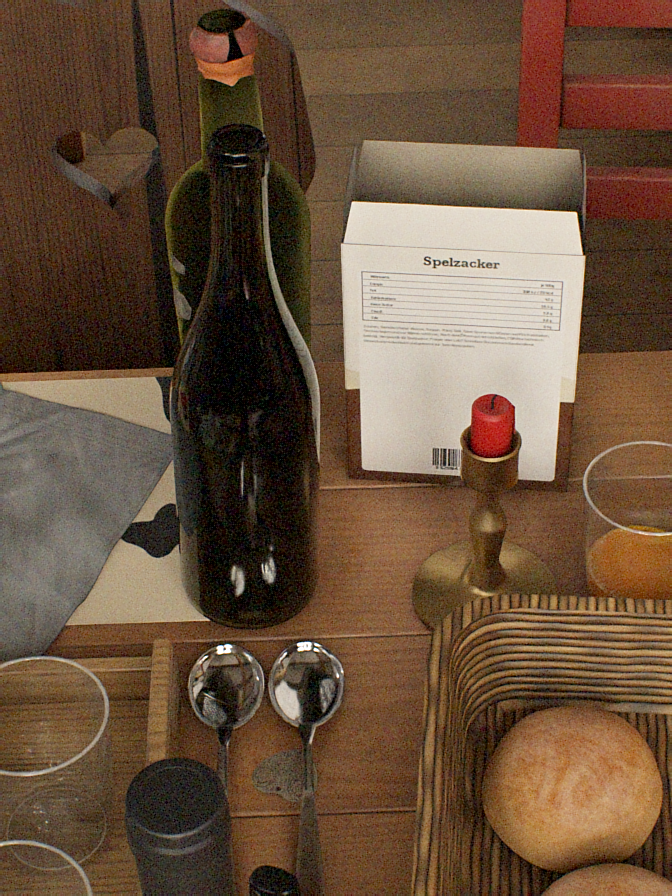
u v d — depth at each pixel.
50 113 1.428
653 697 1.001
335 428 1.191
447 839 0.895
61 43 1.388
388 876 0.941
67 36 1.385
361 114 2.836
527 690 1.006
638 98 1.518
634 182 1.573
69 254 1.518
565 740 0.925
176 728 0.994
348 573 1.097
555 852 0.913
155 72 1.412
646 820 0.922
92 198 1.483
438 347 1.078
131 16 1.379
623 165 2.718
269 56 1.412
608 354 1.237
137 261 1.529
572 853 0.912
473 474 1.001
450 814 0.911
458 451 1.130
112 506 1.136
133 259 1.527
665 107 1.522
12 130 1.435
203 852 0.573
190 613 1.075
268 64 1.417
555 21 1.467
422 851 0.868
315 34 3.015
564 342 1.064
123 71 1.409
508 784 0.925
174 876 0.579
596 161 2.728
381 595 1.083
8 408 1.205
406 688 1.032
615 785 0.912
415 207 1.016
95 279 1.537
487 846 0.945
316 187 2.697
